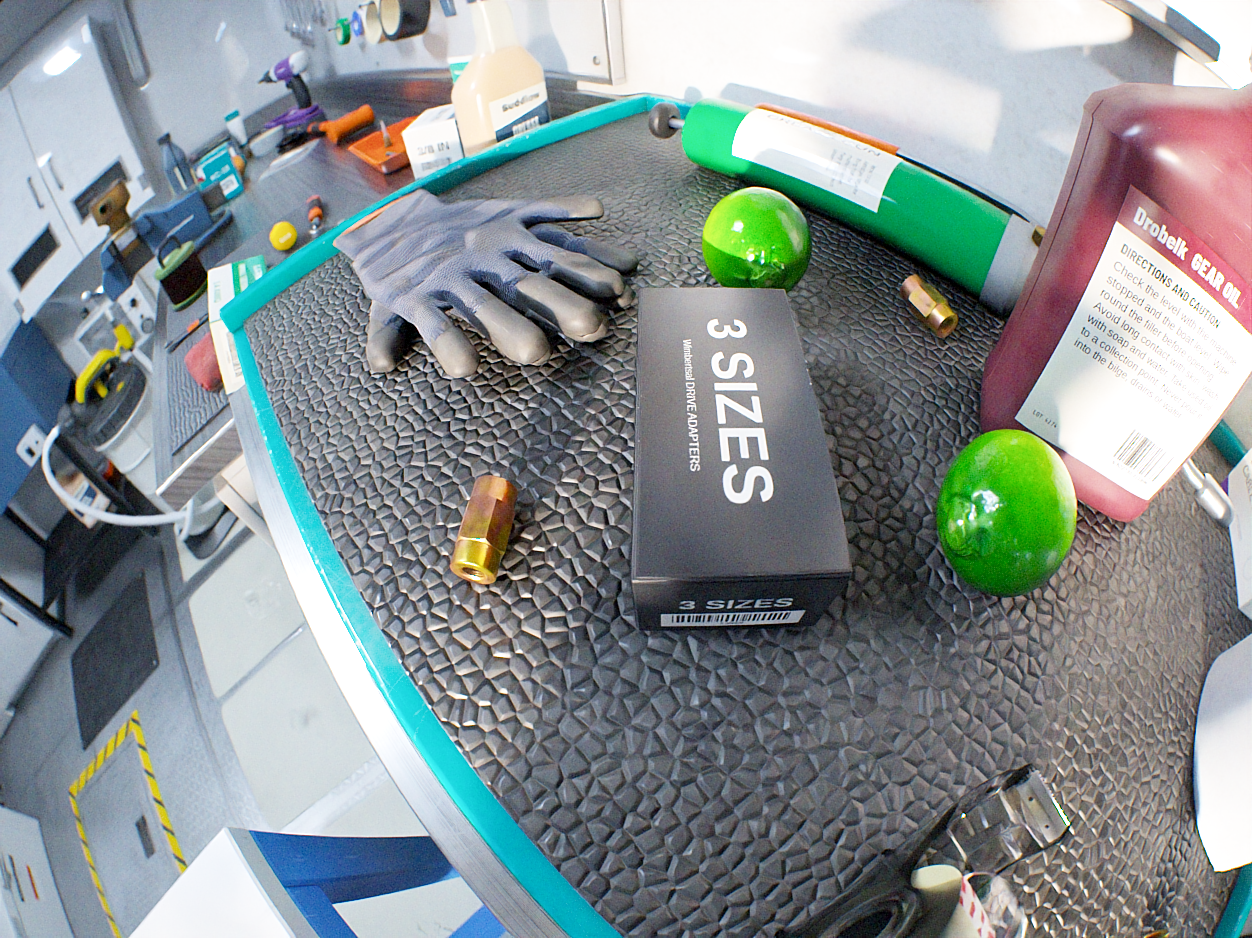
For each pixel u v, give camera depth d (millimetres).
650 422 160
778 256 210
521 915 143
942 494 150
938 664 146
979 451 140
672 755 142
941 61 225
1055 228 129
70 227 772
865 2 231
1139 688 119
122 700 1051
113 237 511
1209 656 111
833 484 142
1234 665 86
